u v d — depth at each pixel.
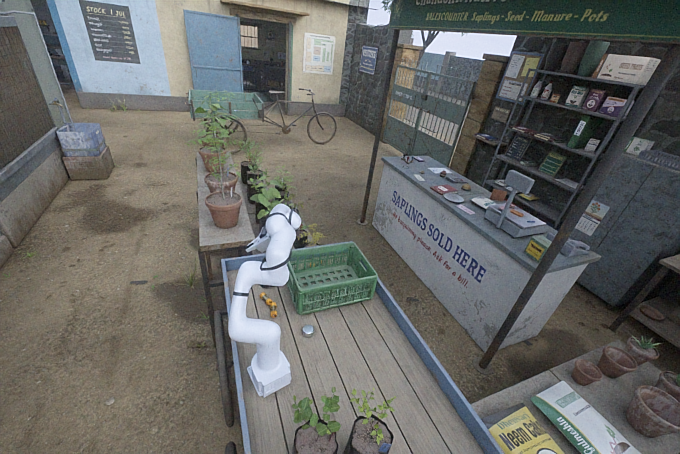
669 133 2.656
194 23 6.176
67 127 3.577
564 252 1.978
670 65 1.137
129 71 6.364
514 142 3.787
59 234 2.884
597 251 2.884
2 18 2.802
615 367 1.606
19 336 1.975
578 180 3.356
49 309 2.173
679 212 2.345
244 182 2.849
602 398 1.553
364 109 7.623
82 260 2.626
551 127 3.556
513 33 1.650
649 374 1.715
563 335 2.540
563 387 1.506
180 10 6.154
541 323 2.369
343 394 1.134
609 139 2.780
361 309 1.504
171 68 6.603
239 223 1.814
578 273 2.107
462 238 2.364
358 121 7.984
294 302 1.460
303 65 7.555
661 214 2.440
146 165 4.407
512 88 3.887
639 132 2.847
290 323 1.382
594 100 2.903
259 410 1.052
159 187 3.893
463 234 2.350
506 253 1.982
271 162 5.070
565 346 2.438
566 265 1.886
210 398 1.788
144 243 2.917
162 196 3.709
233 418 1.596
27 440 1.520
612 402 1.541
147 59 6.370
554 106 3.490
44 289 2.318
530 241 1.903
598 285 2.907
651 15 1.148
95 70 6.155
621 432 1.416
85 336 2.029
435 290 2.738
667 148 2.676
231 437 1.630
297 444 0.810
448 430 1.069
